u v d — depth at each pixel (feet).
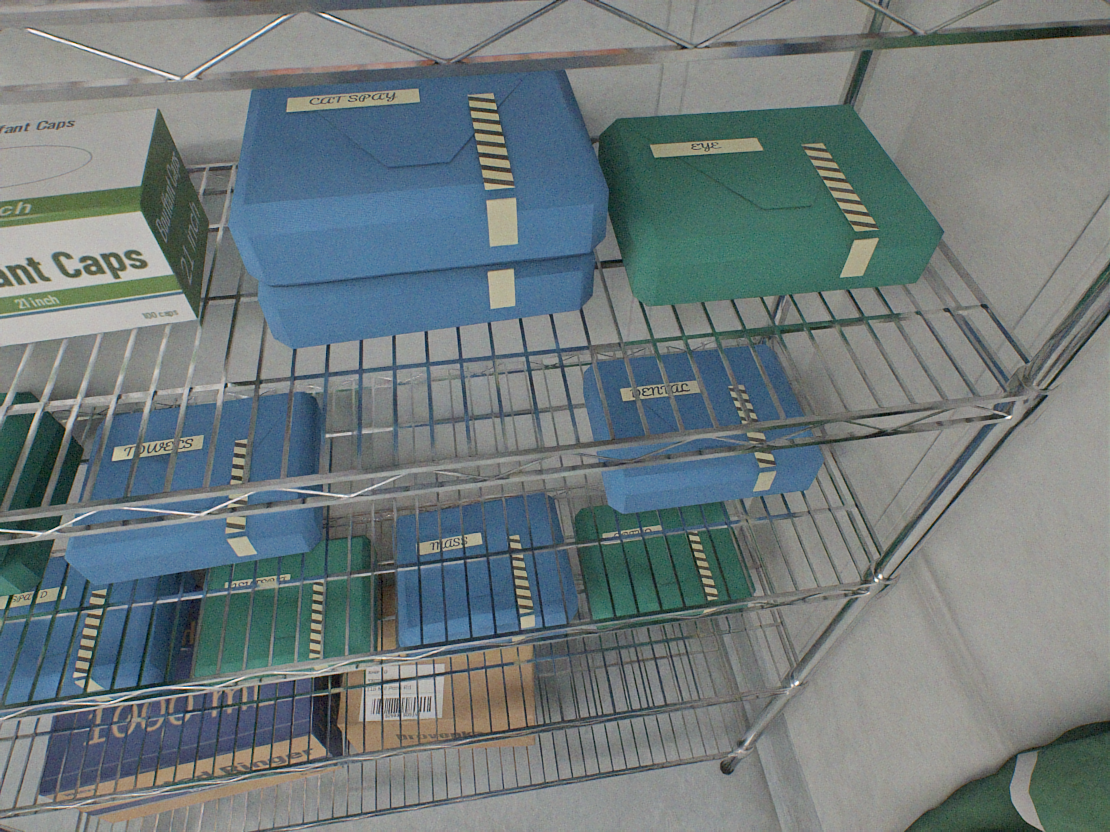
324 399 1.750
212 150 2.399
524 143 1.647
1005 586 2.500
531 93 1.786
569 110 1.749
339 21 0.888
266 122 1.689
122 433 2.704
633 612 3.527
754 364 2.960
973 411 2.561
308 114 1.713
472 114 1.708
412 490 1.697
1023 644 2.445
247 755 3.811
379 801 4.797
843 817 3.988
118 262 1.731
